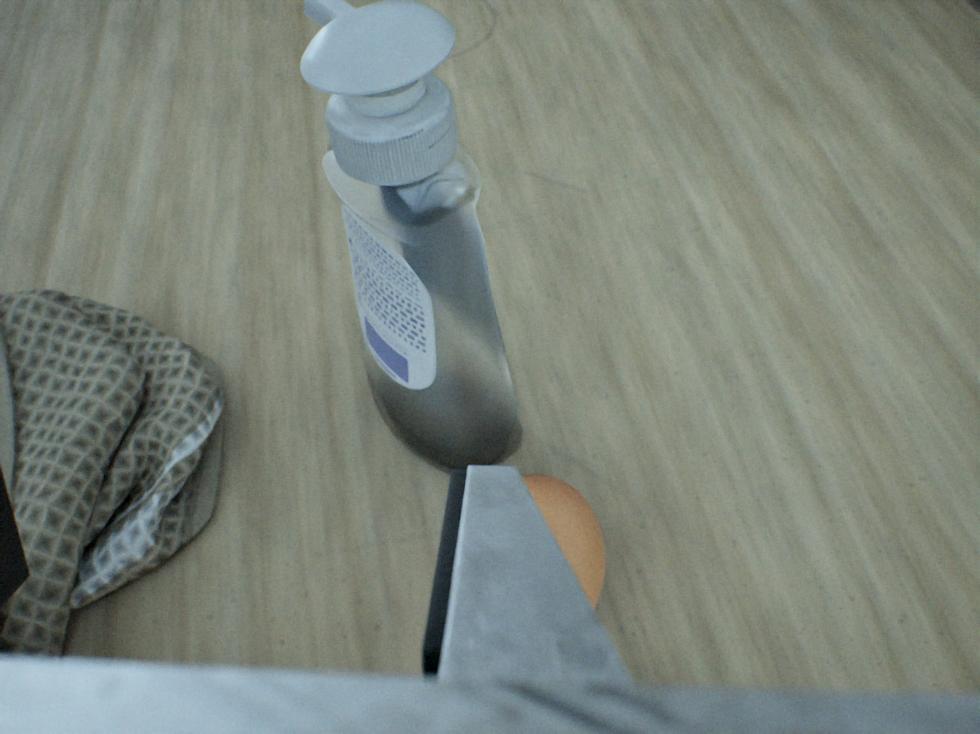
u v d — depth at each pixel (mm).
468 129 443
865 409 322
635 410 329
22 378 319
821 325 348
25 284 397
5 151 463
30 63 517
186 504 313
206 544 307
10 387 314
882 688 259
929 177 397
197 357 351
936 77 444
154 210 422
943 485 300
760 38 476
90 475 295
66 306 329
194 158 446
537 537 80
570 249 384
